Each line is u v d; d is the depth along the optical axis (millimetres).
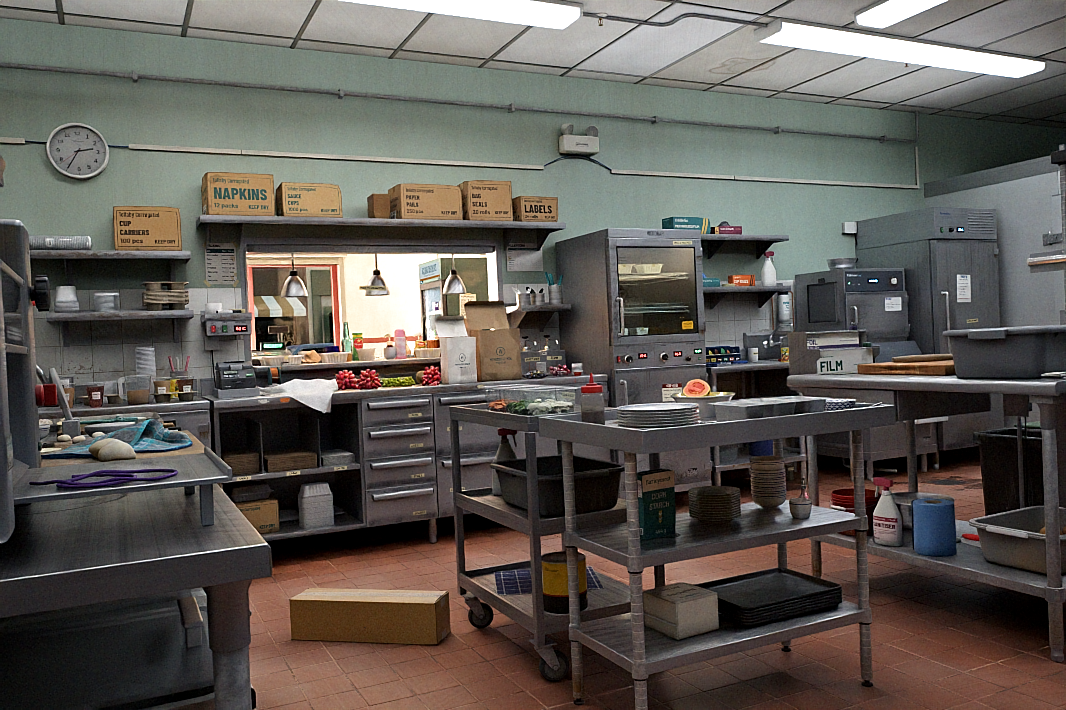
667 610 2547
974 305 6741
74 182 4752
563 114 6074
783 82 6479
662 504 2565
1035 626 3179
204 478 1122
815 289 6716
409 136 5585
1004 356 2941
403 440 4833
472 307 5408
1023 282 6840
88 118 4784
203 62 5045
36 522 1210
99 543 1049
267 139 5199
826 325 6646
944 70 6360
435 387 4915
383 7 4706
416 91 5607
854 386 3487
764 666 2918
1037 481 3821
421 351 5495
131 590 945
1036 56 6128
